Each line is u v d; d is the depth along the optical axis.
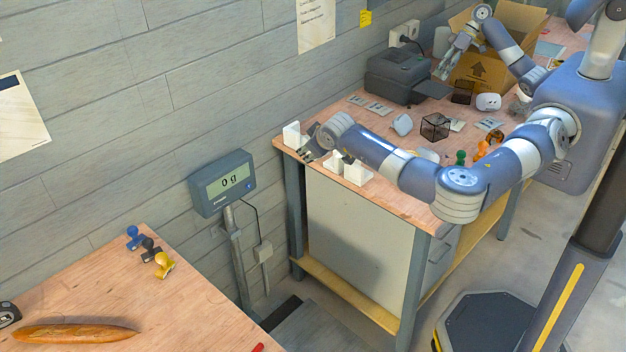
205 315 1.238
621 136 1.121
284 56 1.688
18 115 1.106
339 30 1.855
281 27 1.617
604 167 1.186
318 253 2.196
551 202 2.781
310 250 2.237
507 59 1.648
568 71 1.140
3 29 1.010
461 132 1.828
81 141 1.252
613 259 2.432
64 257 1.368
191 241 1.744
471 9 2.104
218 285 1.989
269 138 1.822
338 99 2.055
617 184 1.154
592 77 1.100
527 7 2.099
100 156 1.314
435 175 0.871
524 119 1.890
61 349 1.171
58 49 1.111
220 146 1.644
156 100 1.370
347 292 2.093
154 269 1.365
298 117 1.900
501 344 1.791
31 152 1.167
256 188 1.896
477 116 1.916
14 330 1.216
